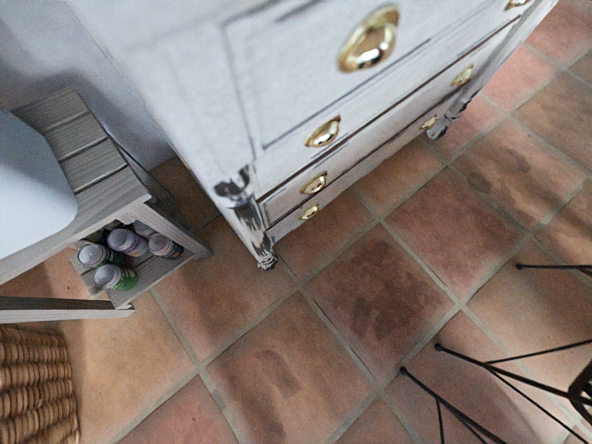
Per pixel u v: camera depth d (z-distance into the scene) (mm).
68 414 769
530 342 910
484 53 751
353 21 237
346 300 931
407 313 924
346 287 946
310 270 961
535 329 924
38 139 496
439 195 1084
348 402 829
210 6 138
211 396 822
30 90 659
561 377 880
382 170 1114
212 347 866
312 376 849
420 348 890
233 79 206
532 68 1330
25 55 612
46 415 688
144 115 880
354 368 861
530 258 1008
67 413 763
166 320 888
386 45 262
